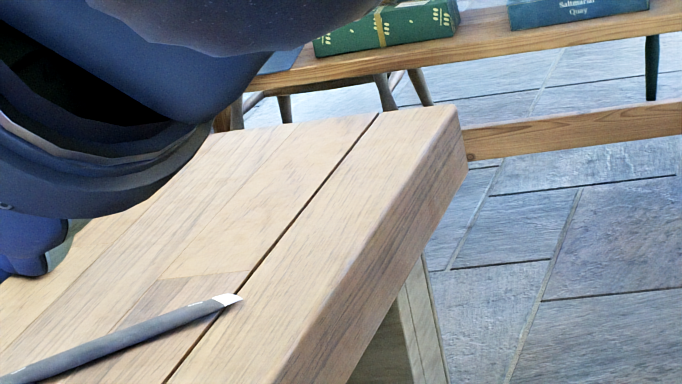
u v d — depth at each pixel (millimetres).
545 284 3205
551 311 3066
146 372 646
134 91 319
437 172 869
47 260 405
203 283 729
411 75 4413
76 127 316
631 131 3261
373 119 927
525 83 4597
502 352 2940
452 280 3315
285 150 902
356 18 290
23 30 313
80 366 665
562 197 3648
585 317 3007
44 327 716
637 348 2837
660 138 3898
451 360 2952
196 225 809
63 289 759
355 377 907
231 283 721
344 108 4734
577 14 3126
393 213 787
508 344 2967
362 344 722
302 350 652
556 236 3428
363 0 281
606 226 3423
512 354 2925
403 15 3215
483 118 4354
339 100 4831
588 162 3838
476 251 3441
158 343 672
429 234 842
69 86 348
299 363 647
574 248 3343
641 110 3243
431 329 941
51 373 656
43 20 312
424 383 916
